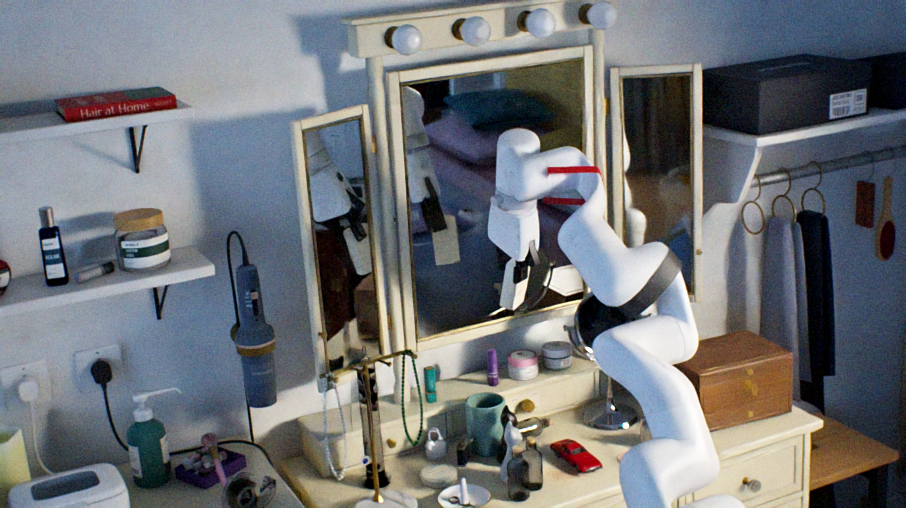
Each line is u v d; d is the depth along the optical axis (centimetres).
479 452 231.7
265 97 219.3
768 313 274.3
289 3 217.1
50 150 204.3
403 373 209.7
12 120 196.3
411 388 248.7
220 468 208.9
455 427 238.6
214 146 217.2
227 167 219.3
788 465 239.2
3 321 207.6
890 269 305.3
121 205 212.1
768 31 268.8
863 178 293.2
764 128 245.0
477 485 217.2
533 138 204.7
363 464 209.5
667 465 172.0
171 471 214.2
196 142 215.5
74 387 216.1
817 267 270.3
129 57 206.6
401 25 217.6
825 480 268.2
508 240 215.7
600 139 244.8
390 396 241.9
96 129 191.8
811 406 304.2
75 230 209.5
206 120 215.4
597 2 228.9
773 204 268.6
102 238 212.0
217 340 226.5
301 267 230.8
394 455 233.4
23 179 203.4
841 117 254.4
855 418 312.8
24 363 210.6
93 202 209.7
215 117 216.0
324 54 222.5
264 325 219.2
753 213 279.8
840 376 306.4
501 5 225.1
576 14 233.7
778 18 269.2
